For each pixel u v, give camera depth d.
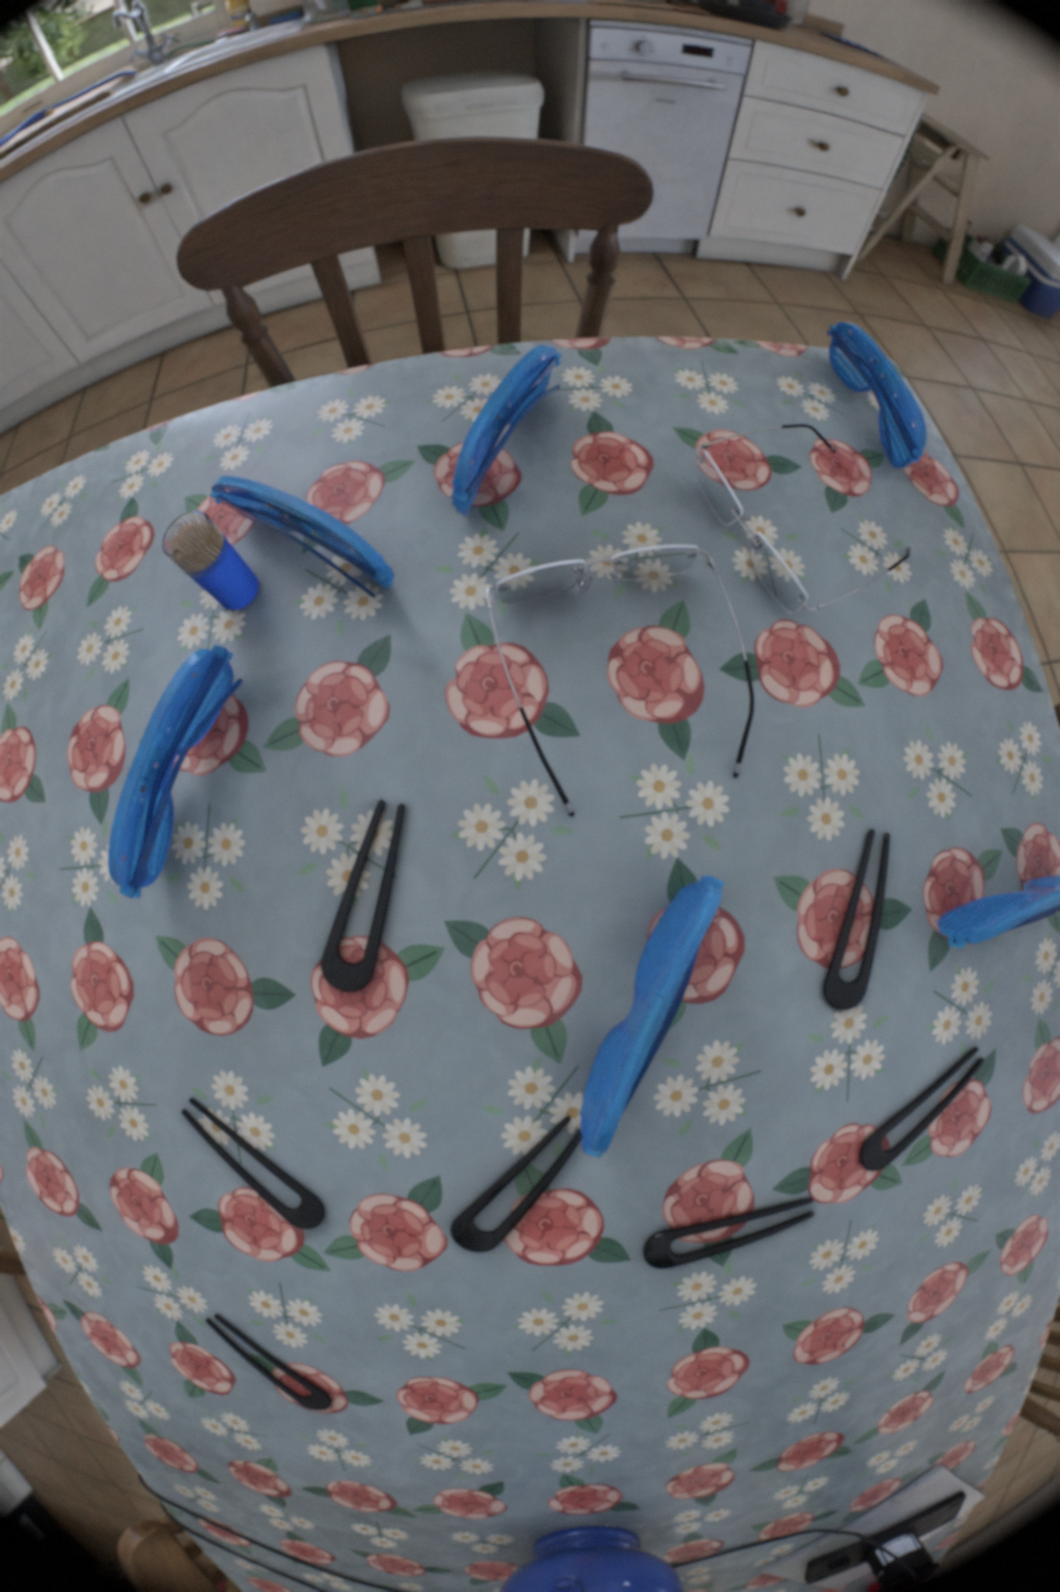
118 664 0.332
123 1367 0.225
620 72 0.726
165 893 0.302
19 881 0.304
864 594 0.333
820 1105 0.273
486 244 1.324
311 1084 0.281
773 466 0.353
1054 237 1.228
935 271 1.491
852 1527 0.156
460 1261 0.258
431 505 0.348
